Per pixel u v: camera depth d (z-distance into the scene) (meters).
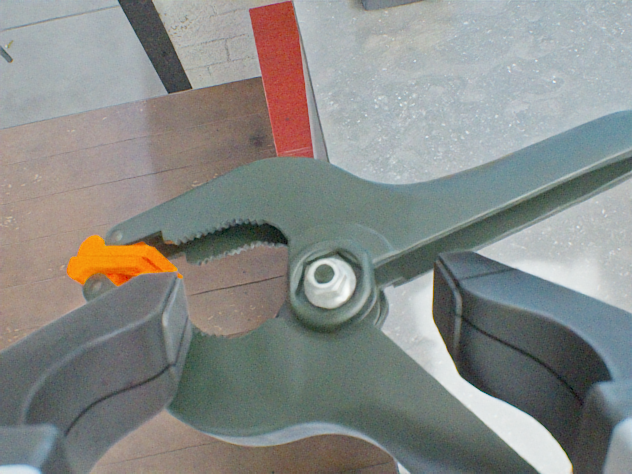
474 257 0.122
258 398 0.117
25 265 1.186
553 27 0.359
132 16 1.042
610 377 0.078
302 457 1.038
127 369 0.100
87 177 1.245
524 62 0.351
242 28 1.142
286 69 0.987
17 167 1.263
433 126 0.340
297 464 1.034
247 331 1.121
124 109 1.297
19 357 0.089
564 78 0.346
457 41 0.359
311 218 0.136
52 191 1.239
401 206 0.129
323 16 0.370
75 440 0.092
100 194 1.230
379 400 0.109
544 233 0.315
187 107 1.290
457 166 0.331
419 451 0.104
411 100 0.347
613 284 0.304
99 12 1.390
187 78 1.251
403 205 0.129
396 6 0.370
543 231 0.316
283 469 1.033
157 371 0.106
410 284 0.310
